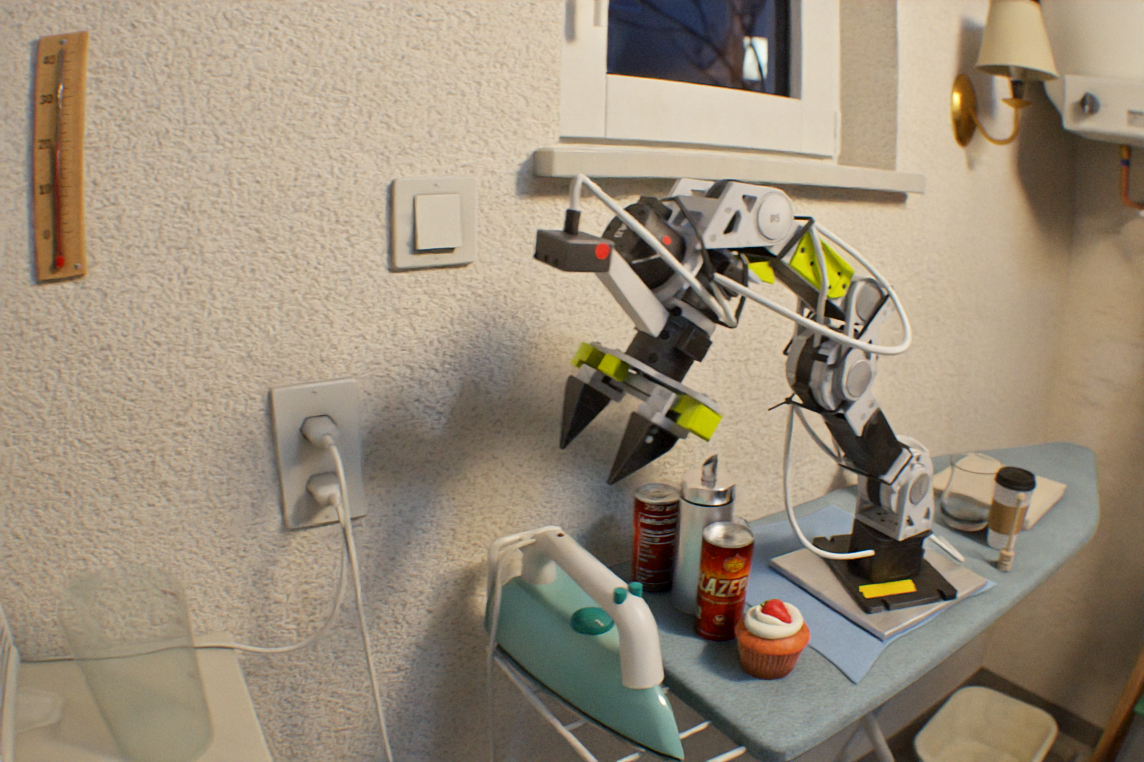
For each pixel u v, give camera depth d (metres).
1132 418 1.451
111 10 0.519
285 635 0.750
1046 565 0.888
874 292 0.700
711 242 0.599
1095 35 1.021
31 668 0.566
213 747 0.532
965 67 1.172
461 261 0.760
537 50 0.757
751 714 0.655
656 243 0.580
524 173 0.784
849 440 0.791
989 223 1.304
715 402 0.591
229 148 0.618
